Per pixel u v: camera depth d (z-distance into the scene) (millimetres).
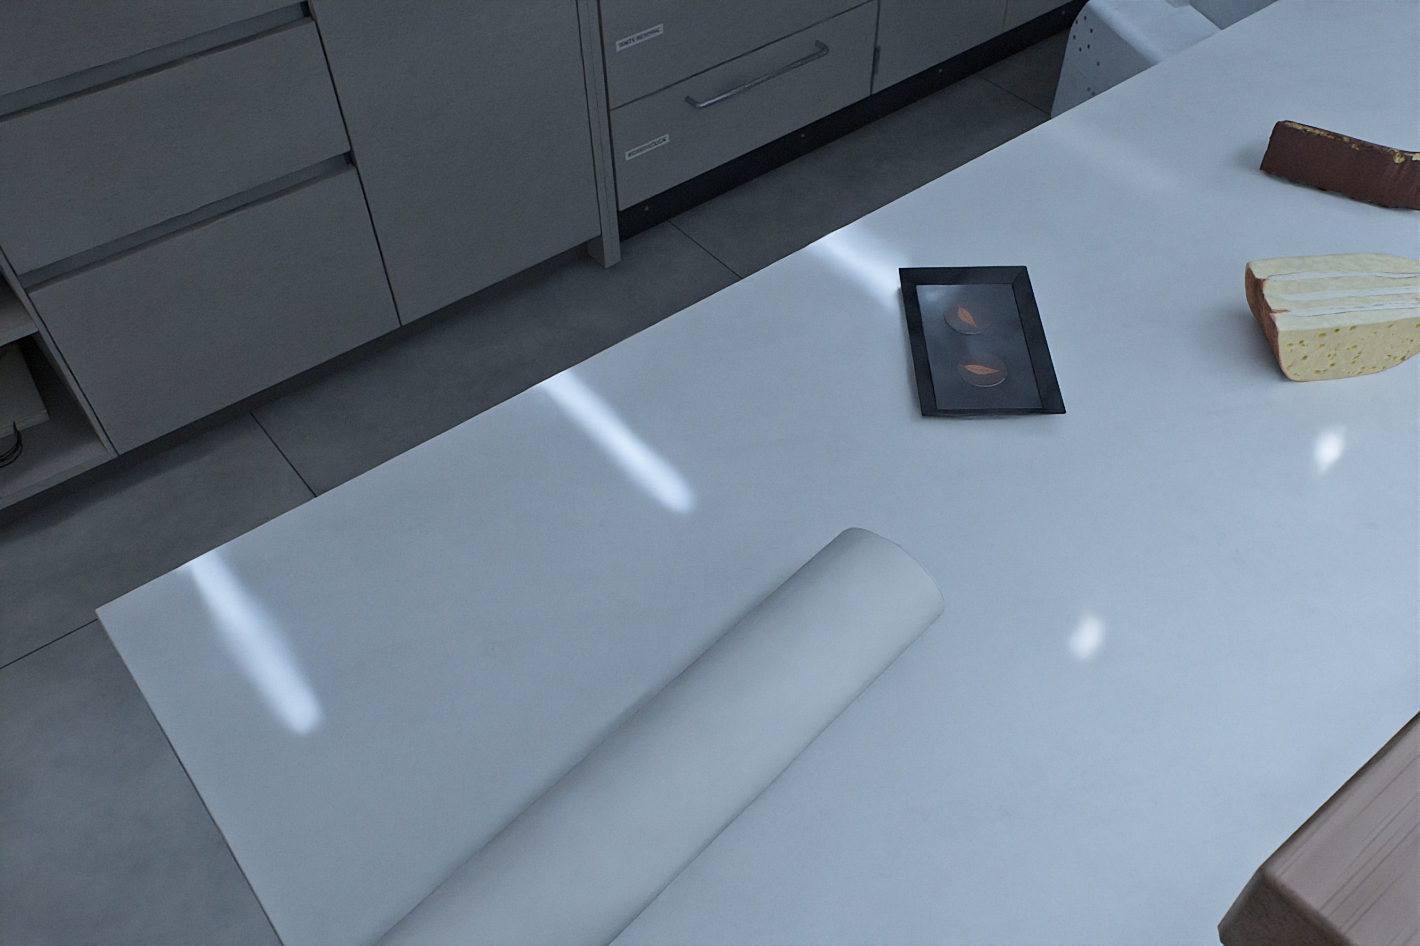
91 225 1709
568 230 2275
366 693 673
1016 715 662
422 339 2260
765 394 829
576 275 2384
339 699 670
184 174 1750
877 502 764
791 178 2598
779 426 809
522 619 705
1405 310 806
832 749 648
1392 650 690
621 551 738
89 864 1587
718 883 600
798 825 620
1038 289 901
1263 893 290
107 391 1873
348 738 654
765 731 612
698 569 729
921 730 656
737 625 662
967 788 633
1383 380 835
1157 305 888
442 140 1986
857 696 650
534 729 657
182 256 1820
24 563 1914
